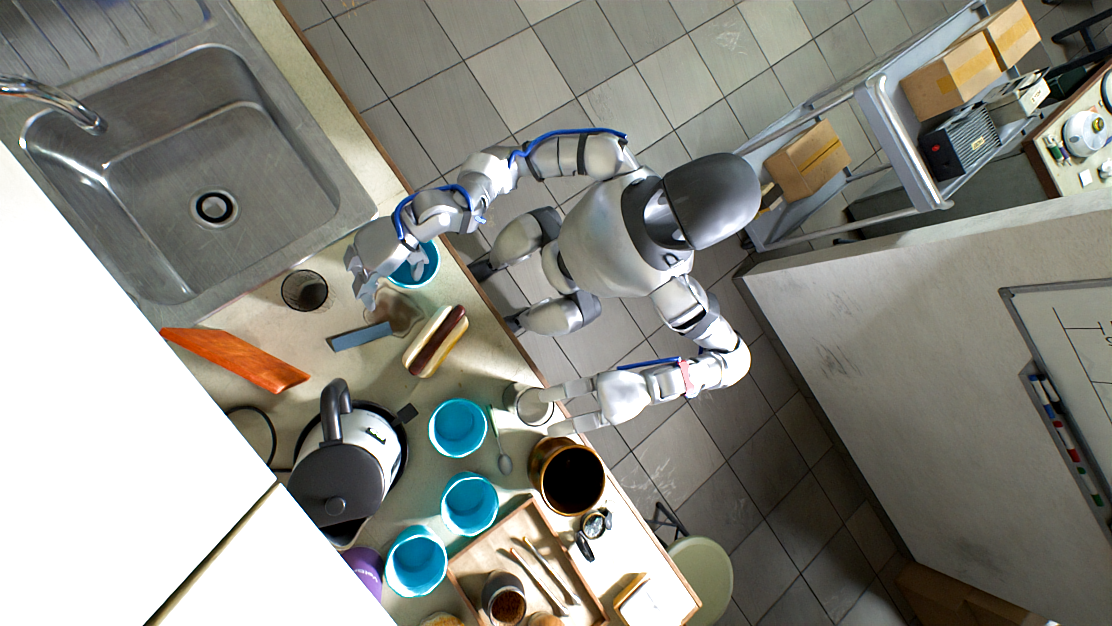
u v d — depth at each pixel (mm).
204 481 240
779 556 2134
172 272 877
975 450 1627
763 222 2025
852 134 2412
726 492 2070
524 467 896
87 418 195
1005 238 1178
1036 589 1778
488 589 802
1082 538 1498
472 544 838
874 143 2455
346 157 832
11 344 184
